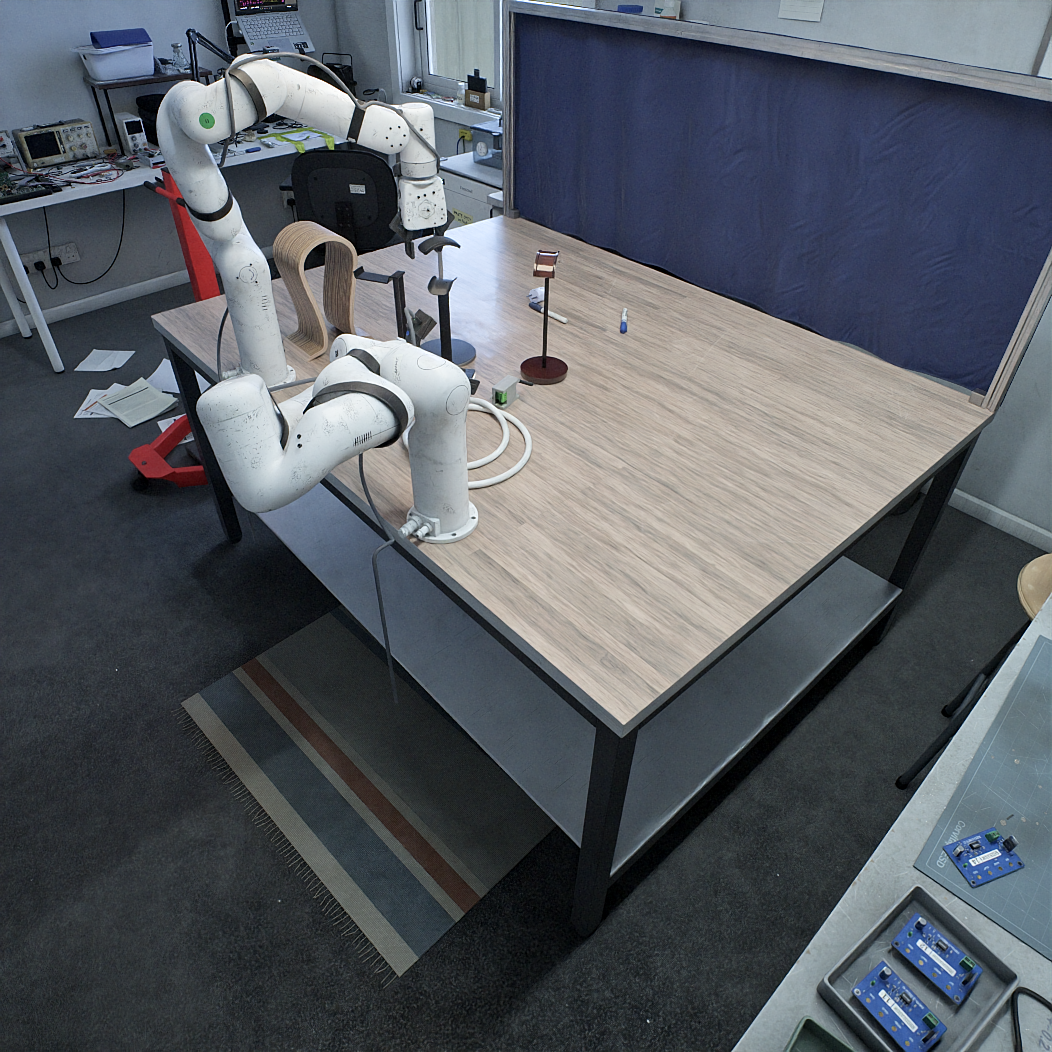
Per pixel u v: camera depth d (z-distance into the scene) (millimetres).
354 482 1423
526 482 1430
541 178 2442
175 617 2196
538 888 1614
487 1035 1399
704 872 1644
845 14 2211
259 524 2520
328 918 1558
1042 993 677
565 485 1425
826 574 2035
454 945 1522
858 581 2016
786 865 1657
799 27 2321
